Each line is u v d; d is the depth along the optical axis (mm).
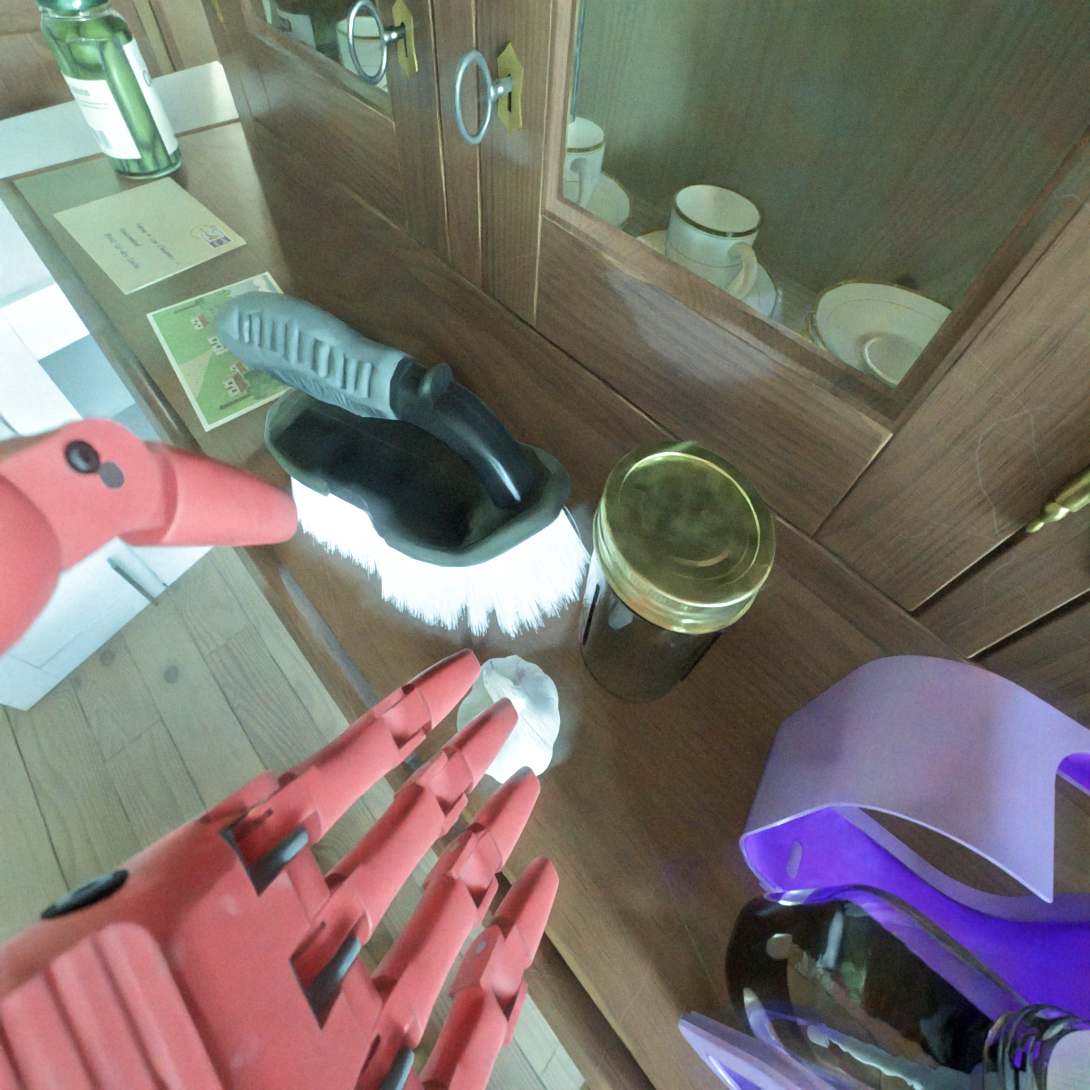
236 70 486
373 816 1069
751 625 274
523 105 265
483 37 262
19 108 1174
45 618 1042
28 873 970
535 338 354
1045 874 110
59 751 1087
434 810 117
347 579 271
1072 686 209
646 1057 177
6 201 455
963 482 201
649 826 217
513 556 249
